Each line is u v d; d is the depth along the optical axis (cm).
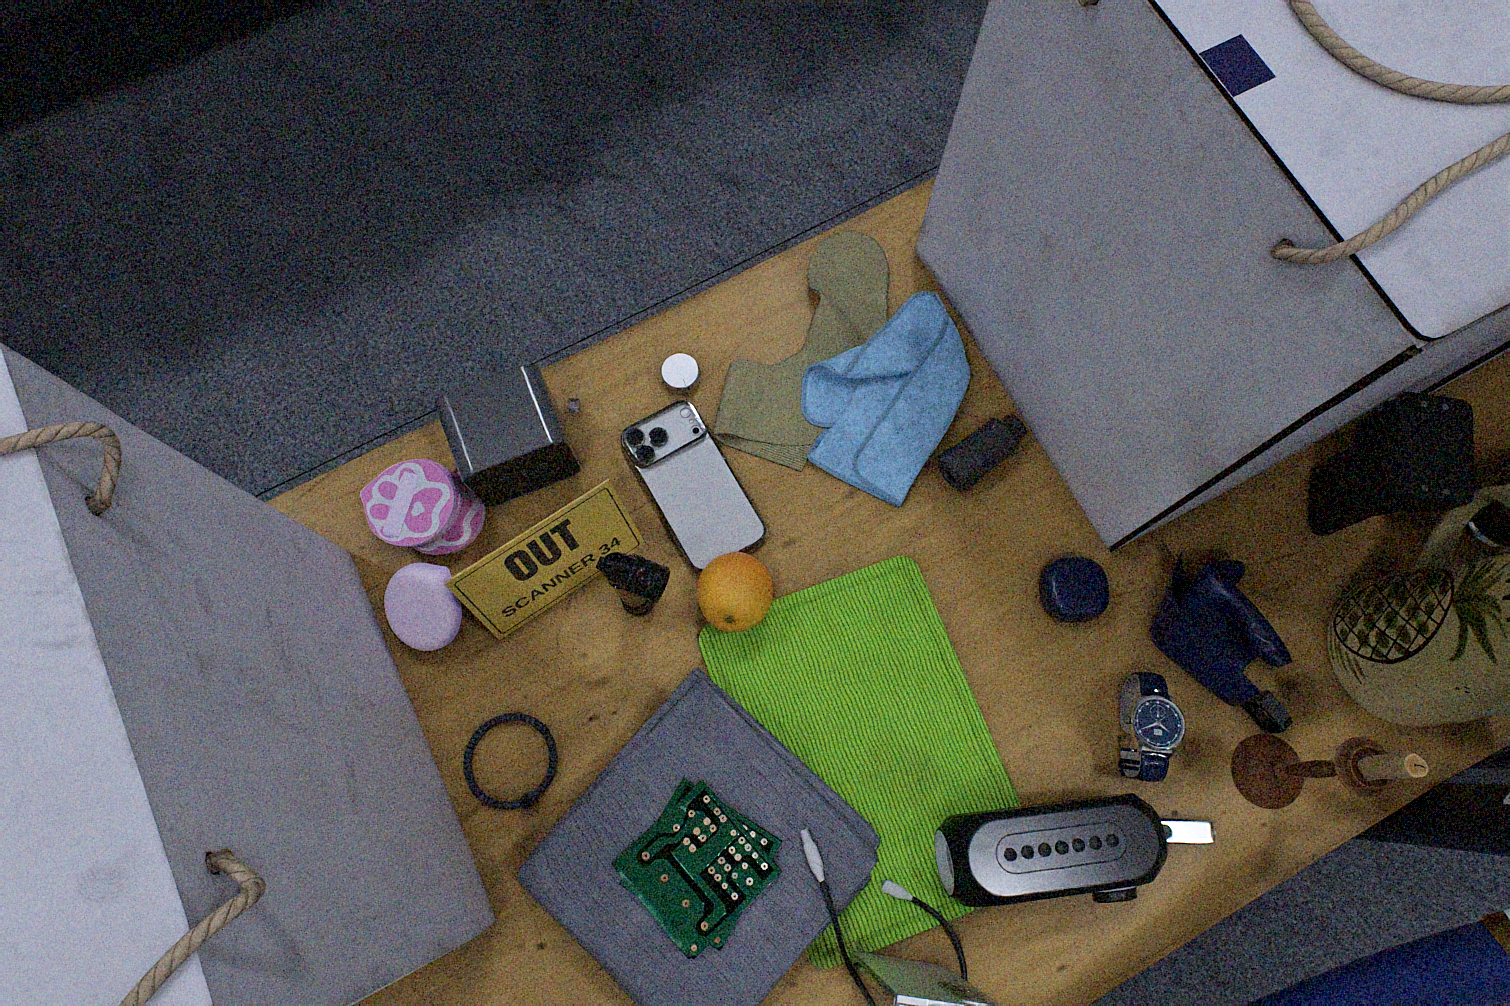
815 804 74.8
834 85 185.0
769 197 178.3
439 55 187.7
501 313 172.1
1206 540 85.5
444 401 79.6
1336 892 144.0
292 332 171.3
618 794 74.4
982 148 73.6
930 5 190.1
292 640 63.0
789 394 89.1
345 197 179.0
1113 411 73.4
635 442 86.8
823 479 87.3
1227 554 85.1
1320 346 51.1
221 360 169.9
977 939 76.5
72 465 46.6
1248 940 142.3
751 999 71.2
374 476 87.8
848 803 79.1
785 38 188.2
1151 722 75.5
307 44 188.8
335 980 47.7
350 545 86.0
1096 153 61.1
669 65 186.6
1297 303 51.2
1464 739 80.5
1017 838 72.0
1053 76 61.6
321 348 170.4
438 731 81.4
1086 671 82.3
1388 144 48.0
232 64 187.6
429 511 81.6
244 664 54.6
